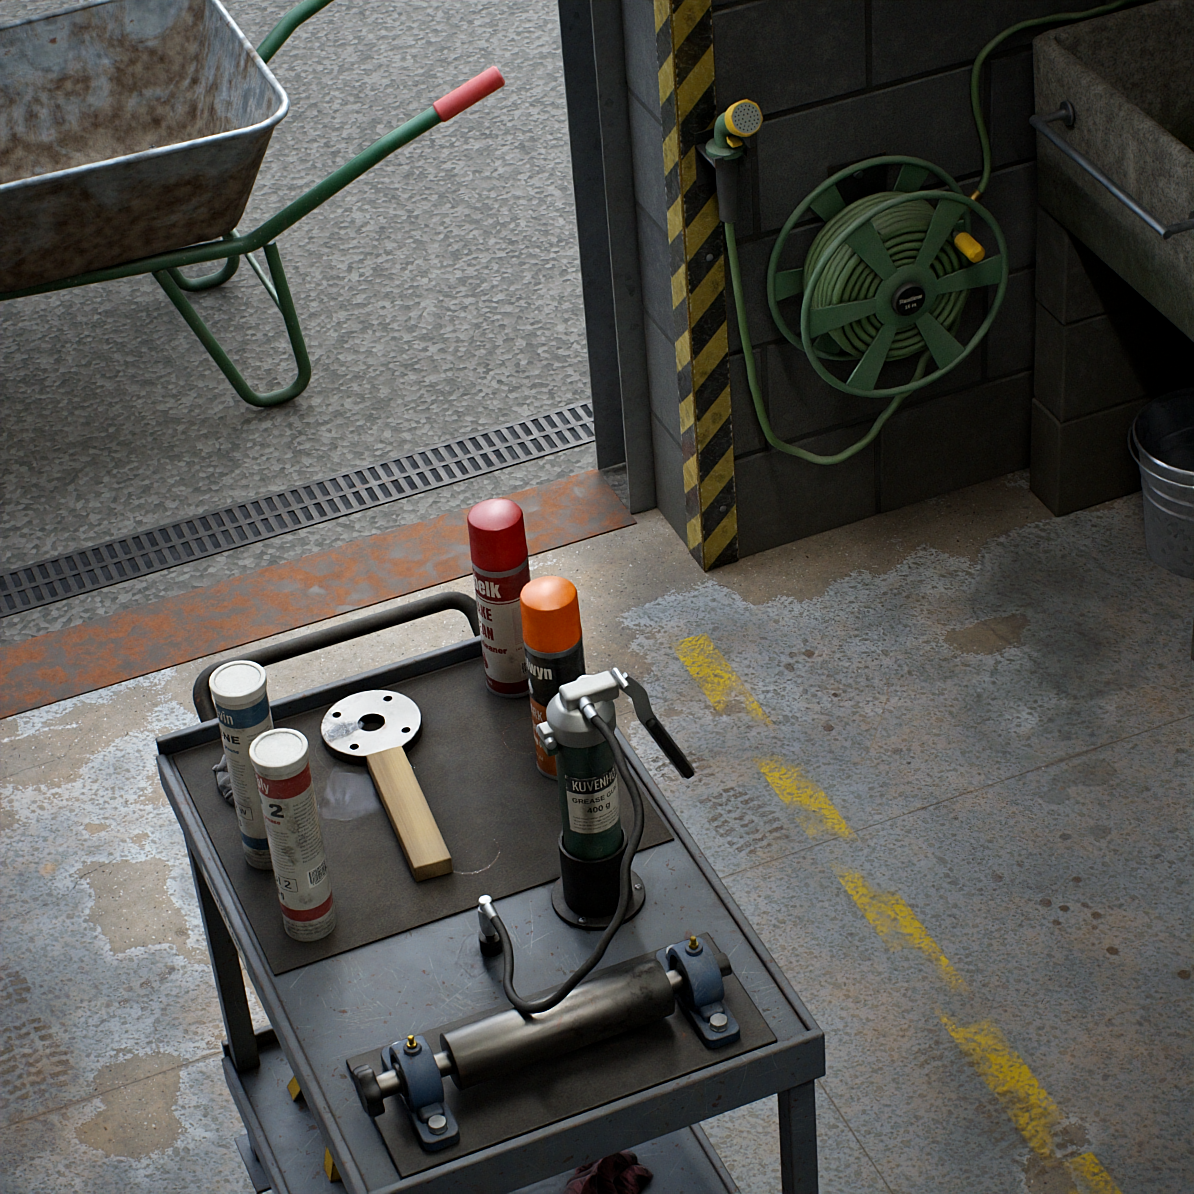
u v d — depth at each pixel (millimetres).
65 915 4268
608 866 3000
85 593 4887
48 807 4460
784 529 4836
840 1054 3949
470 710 3325
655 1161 3433
